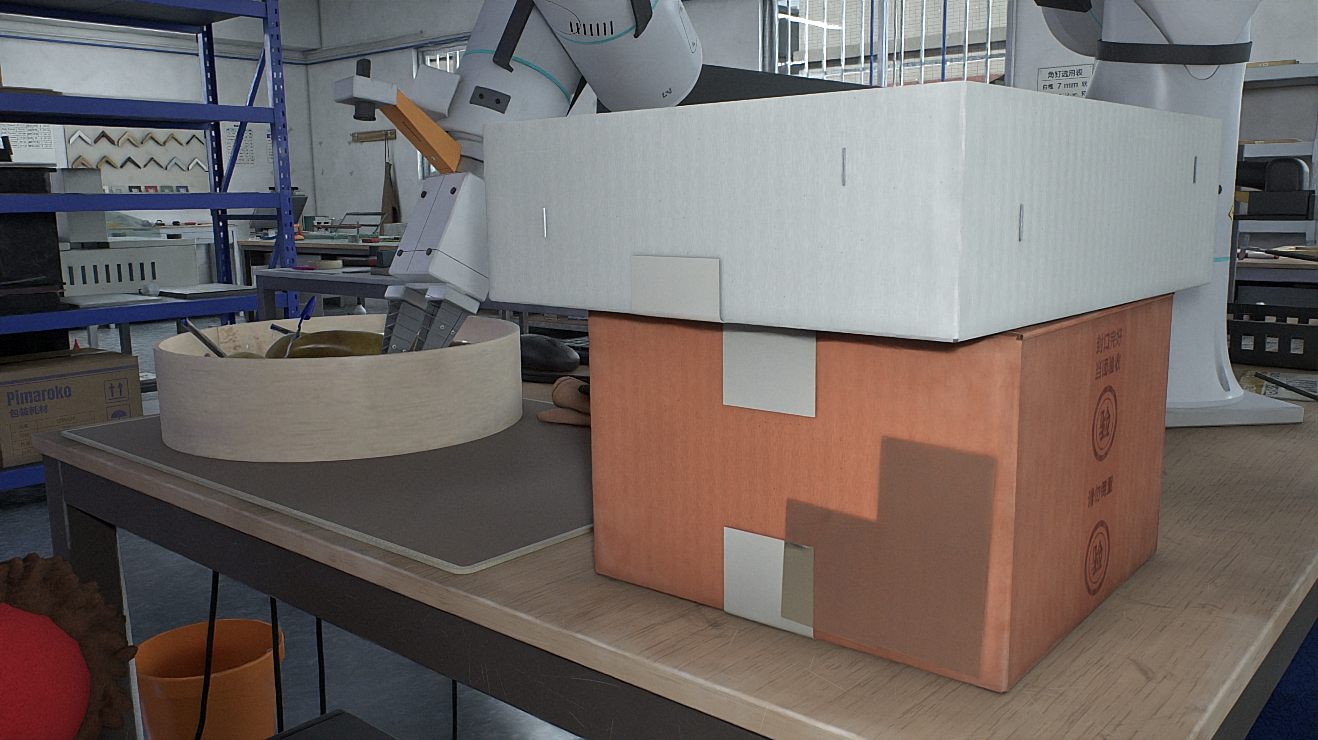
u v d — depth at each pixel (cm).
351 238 617.6
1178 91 84.5
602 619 48.5
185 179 993.3
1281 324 112.8
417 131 82.5
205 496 69.7
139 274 475.4
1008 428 39.0
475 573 54.7
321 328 104.0
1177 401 86.7
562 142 46.3
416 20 952.2
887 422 42.1
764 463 46.3
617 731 46.7
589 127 45.0
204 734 179.3
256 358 80.6
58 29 900.3
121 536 339.6
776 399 45.3
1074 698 40.3
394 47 978.4
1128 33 85.4
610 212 44.8
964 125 33.6
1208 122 52.0
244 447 77.8
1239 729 46.2
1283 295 315.6
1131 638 45.7
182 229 944.1
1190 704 39.7
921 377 40.9
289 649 252.1
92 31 920.8
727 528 48.0
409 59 966.2
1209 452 77.8
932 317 35.1
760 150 39.0
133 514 78.7
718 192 40.6
